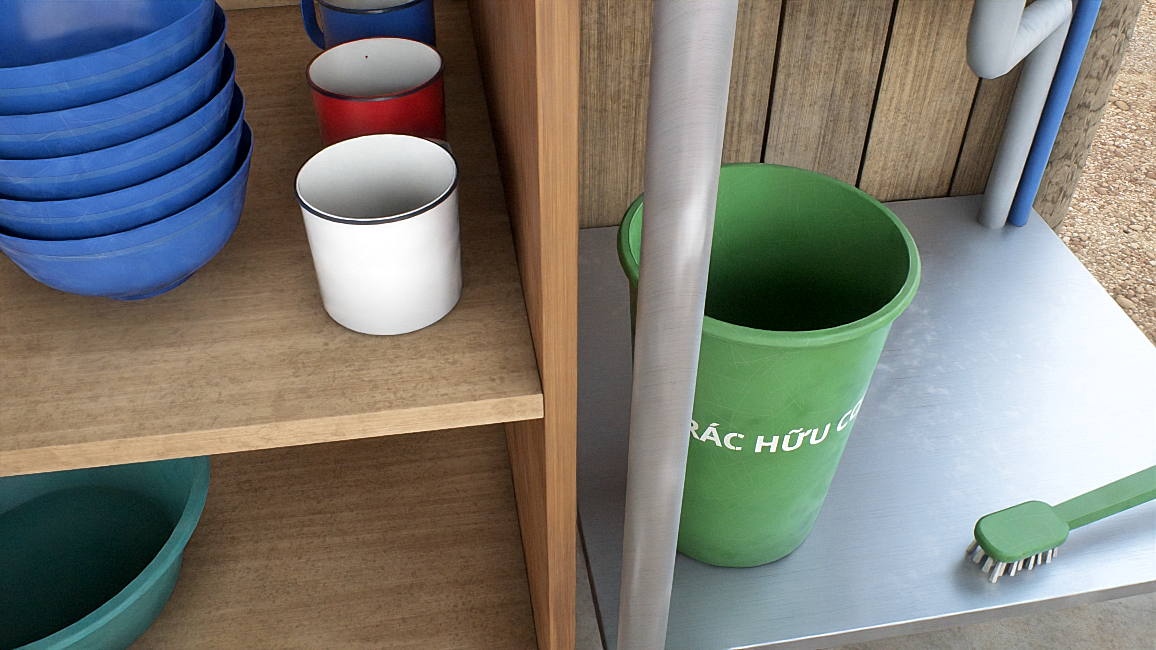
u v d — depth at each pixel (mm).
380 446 1036
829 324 801
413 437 1046
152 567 781
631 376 978
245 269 625
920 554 817
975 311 1055
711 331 619
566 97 428
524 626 875
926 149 1184
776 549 795
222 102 540
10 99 465
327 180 584
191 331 580
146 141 500
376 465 1016
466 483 999
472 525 959
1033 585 793
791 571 805
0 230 574
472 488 994
